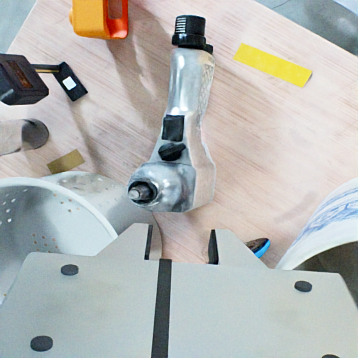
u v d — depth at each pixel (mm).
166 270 200
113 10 541
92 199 508
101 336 162
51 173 606
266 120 515
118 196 544
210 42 516
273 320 177
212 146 538
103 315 172
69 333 162
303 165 513
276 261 542
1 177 629
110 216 504
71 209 606
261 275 204
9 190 566
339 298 193
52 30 567
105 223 480
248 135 524
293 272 208
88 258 205
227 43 511
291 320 178
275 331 172
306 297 192
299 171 515
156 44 534
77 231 610
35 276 190
